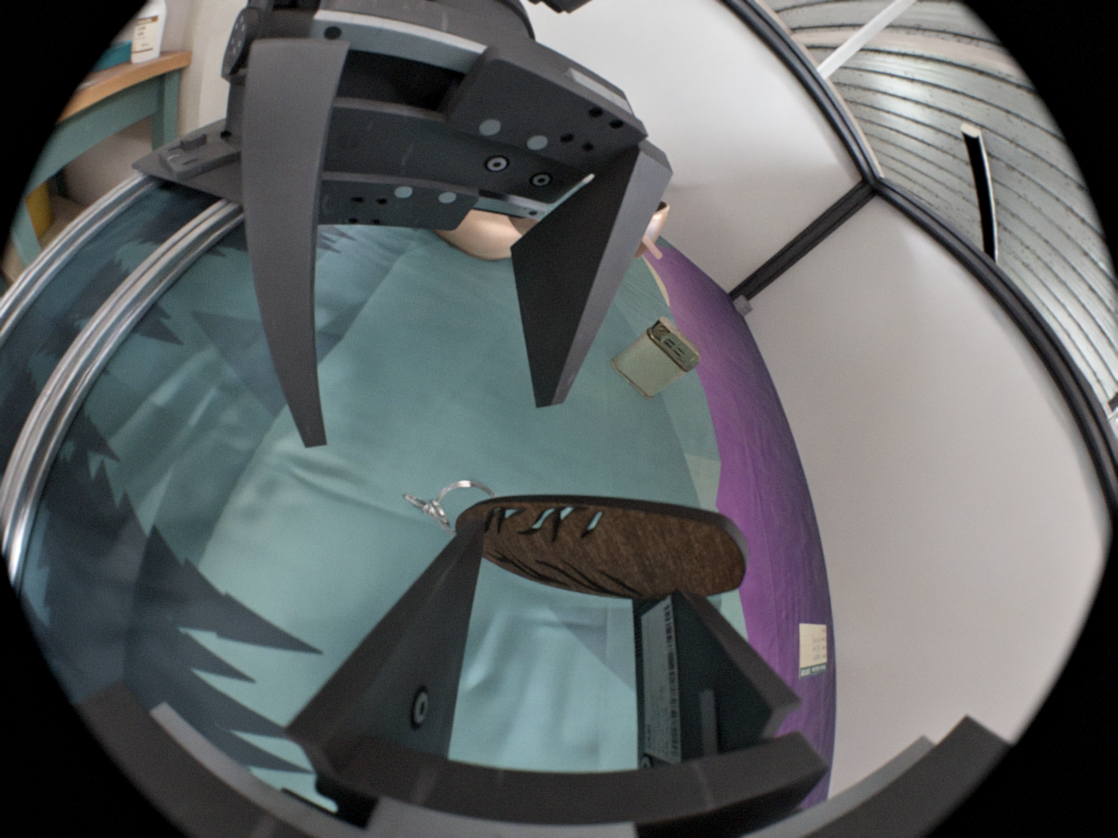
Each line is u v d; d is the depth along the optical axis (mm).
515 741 113
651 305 448
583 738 128
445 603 53
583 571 73
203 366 116
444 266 258
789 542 363
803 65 301
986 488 199
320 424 74
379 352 189
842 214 534
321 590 111
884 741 148
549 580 85
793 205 587
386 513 148
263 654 79
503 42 51
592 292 104
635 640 72
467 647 133
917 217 343
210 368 118
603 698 149
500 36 50
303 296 55
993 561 150
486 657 135
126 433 73
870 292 474
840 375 512
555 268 115
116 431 68
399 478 161
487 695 123
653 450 287
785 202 587
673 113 482
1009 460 170
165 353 101
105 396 66
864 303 485
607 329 345
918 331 366
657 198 94
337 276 194
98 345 60
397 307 212
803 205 579
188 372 108
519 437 217
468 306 250
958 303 287
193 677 50
